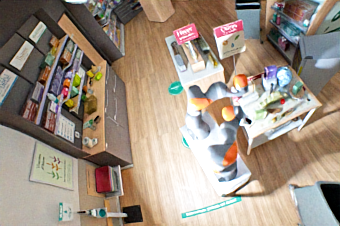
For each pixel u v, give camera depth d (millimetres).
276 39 2852
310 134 2099
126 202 2710
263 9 3722
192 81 2741
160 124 3211
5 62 1563
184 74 2864
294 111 1662
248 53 3232
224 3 4400
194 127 1818
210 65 2759
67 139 2180
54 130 1789
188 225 2199
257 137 2191
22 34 1871
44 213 1427
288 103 1733
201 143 2082
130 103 3735
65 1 3016
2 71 1505
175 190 2543
